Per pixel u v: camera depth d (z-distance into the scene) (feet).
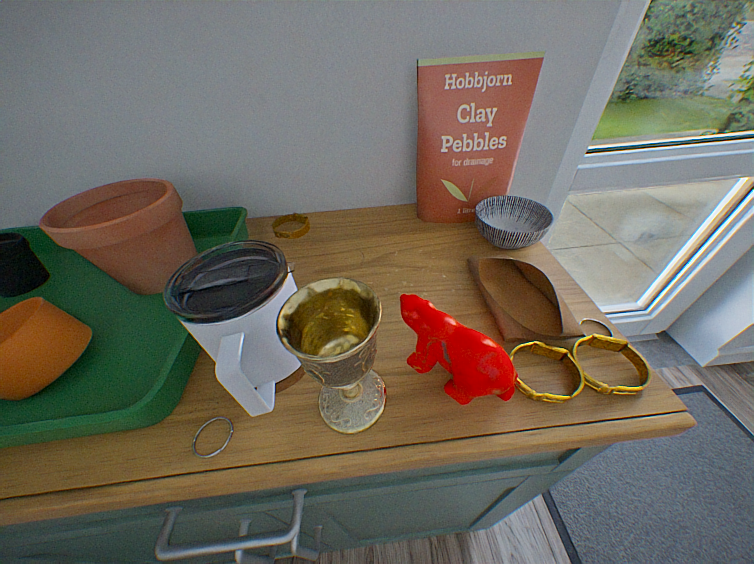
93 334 1.085
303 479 0.750
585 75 1.377
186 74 1.226
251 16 1.126
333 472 0.735
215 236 1.549
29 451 0.798
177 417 0.845
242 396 0.670
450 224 1.542
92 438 0.814
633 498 2.734
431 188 1.428
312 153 1.492
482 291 1.113
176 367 0.857
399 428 0.792
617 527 2.590
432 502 1.478
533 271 1.066
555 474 1.212
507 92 1.216
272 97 1.310
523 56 1.150
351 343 0.755
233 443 0.785
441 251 1.371
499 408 0.819
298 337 0.648
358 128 1.433
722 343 3.446
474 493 1.426
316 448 0.765
